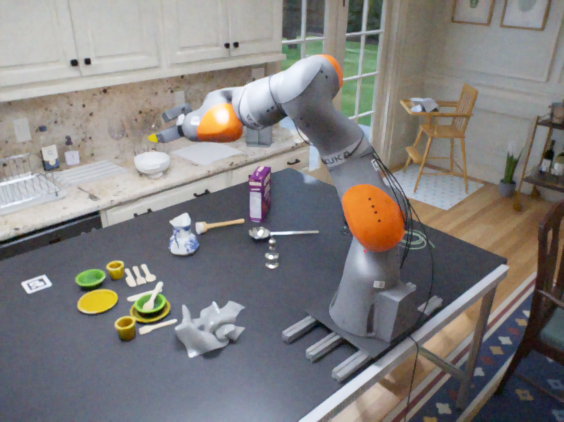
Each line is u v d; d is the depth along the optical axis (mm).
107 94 2696
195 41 2609
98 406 1263
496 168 4778
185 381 1343
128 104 2804
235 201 2377
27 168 2529
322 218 2231
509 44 4348
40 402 1271
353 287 1448
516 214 4228
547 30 4097
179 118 1608
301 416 1245
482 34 4490
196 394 1303
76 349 1447
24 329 1522
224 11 2672
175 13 2482
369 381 1375
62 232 2129
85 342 1475
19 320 1560
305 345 1480
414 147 4799
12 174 2487
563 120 3843
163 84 2919
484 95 4650
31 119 2461
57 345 1461
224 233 2091
